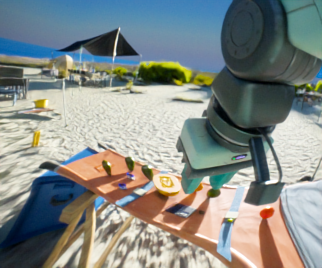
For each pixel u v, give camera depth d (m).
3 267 0.816
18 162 1.378
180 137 0.198
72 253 0.780
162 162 2.238
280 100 0.145
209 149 0.157
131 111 4.810
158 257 0.734
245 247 0.443
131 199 0.648
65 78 9.523
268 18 0.102
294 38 0.091
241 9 0.124
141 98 7.203
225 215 0.632
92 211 0.588
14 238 0.877
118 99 6.255
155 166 2.087
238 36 0.127
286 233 0.502
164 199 0.766
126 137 2.879
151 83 15.525
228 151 0.164
